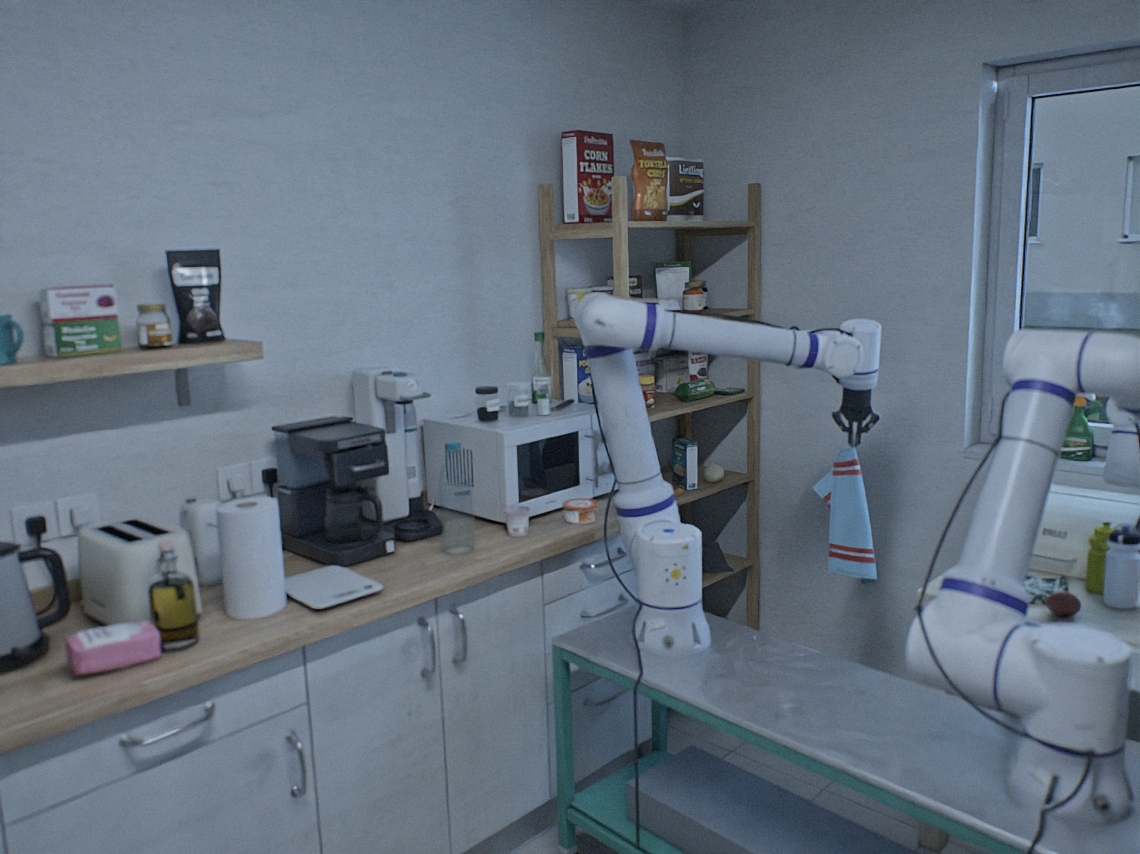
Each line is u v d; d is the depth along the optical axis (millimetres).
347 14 2470
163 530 1973
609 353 2339
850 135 3076
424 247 2726
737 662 2210
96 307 1986
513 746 2455
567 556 2530
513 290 2995
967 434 2981
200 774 1828
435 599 2217
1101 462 2747
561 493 2684
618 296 2836
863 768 1752
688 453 3240
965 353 2923
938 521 3066
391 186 2623
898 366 3081
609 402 2372
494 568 2284
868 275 3106
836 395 3253
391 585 2142
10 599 1759
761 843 2100
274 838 1963
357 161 2537
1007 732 1863
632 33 3273
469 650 2307
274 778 1948
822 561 3393
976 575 1735
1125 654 1555
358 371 2503
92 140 2055
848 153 3090
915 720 1920
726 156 3416
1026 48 2673
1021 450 1793
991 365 2991
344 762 2072
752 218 3306
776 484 3479
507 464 2519
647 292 3478
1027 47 2671
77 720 1611
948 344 2956
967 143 2824
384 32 2556
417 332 2740
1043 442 1789
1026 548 1756
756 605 3570
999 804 1629
